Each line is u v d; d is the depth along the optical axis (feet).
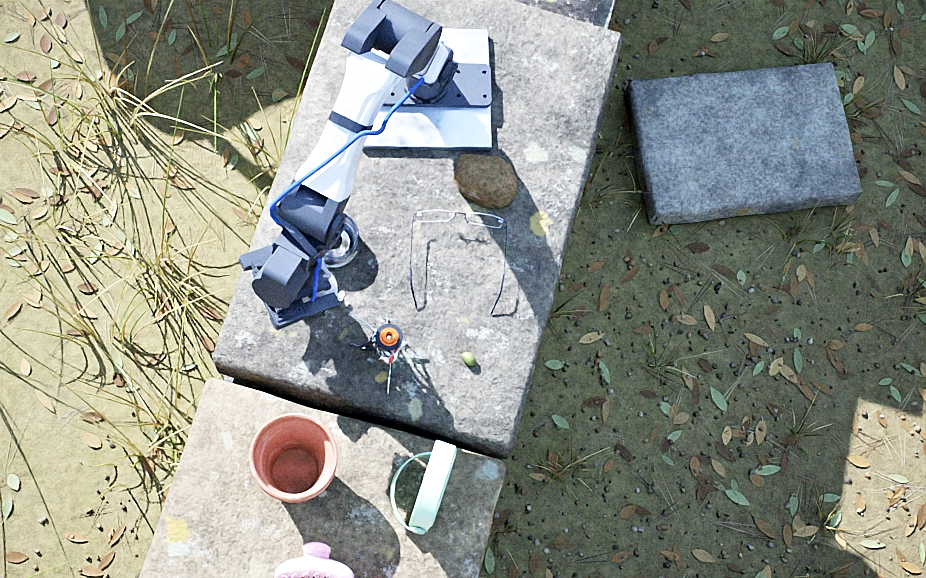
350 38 6.021
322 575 6.654
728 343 9.802
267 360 7.048
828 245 10.104
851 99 10.462
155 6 10.173
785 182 9.954
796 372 9.804
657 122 10.002
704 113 10.056
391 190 7.375
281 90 10.075
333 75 7.538
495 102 7.578
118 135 9.783
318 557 6.675
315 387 7.038
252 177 9.665
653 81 10.094
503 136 7.524
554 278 7.321
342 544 6.816
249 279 7.164
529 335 7.211
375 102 6.090
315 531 6.823
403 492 6.916
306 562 6.643
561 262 7.369
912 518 9.561
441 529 6.880
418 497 6.455
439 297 7.228
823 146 10.063
